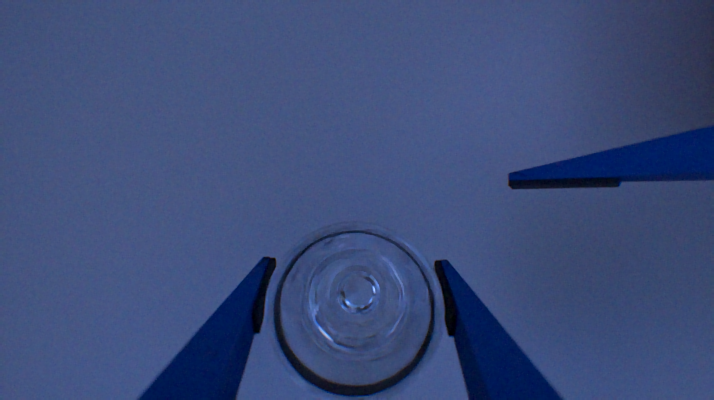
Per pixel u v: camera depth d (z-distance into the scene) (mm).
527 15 305
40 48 316
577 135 300
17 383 307
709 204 295
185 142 310
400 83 306
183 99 311
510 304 297
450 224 301
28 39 316
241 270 304
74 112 313
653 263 295
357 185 304
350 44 308
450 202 301
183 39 313
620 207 297
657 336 293
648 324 294
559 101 302
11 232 311
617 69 301
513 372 112
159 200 308
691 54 300
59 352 306
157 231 308
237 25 312
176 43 313
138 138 311
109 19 315
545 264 297
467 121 303
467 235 300
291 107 308
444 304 148
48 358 307
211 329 126
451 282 152
